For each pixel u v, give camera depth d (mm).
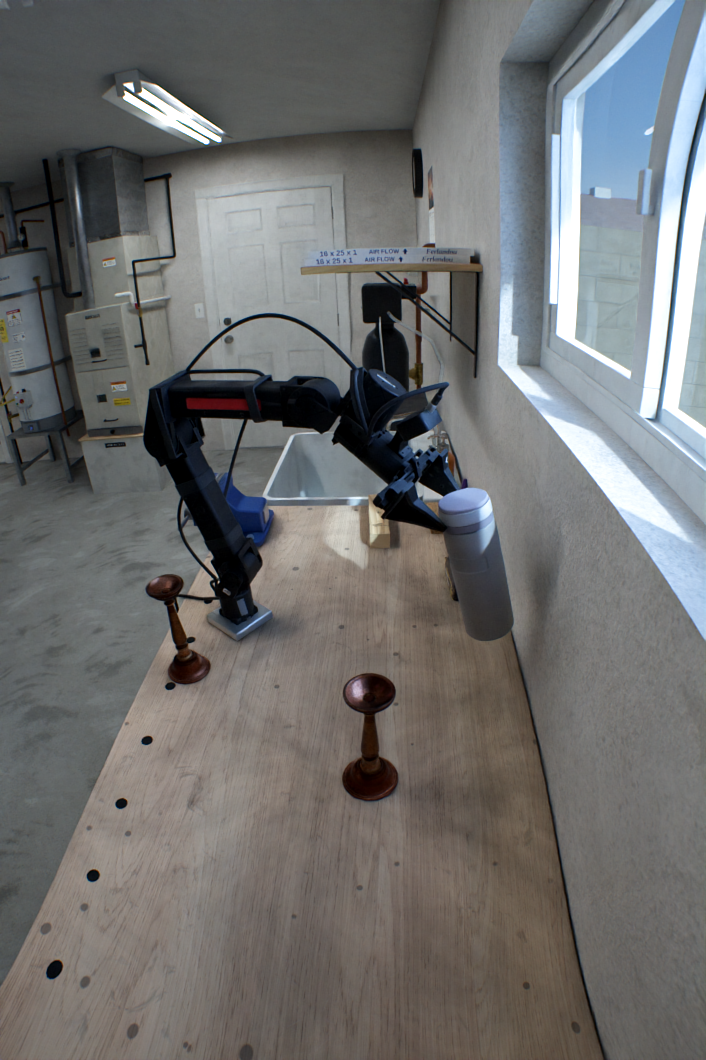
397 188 3205
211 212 3380
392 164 3115
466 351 1447
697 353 3604
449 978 433
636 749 399
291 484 1912
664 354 556
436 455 765
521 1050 373
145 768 702
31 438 4453
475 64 904
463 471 1598
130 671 2139
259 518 1237
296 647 926
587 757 516
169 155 3153
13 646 2276
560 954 439
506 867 544
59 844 1402
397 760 706
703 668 308
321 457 2052
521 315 969
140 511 3459
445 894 523
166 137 2696
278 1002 421
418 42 1607
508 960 442
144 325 3426
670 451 509
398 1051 379
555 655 667
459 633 933
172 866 566
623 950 354
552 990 410
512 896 509
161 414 762
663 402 574
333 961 459
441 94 1453
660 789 344
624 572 458
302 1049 384
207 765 710
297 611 1015
